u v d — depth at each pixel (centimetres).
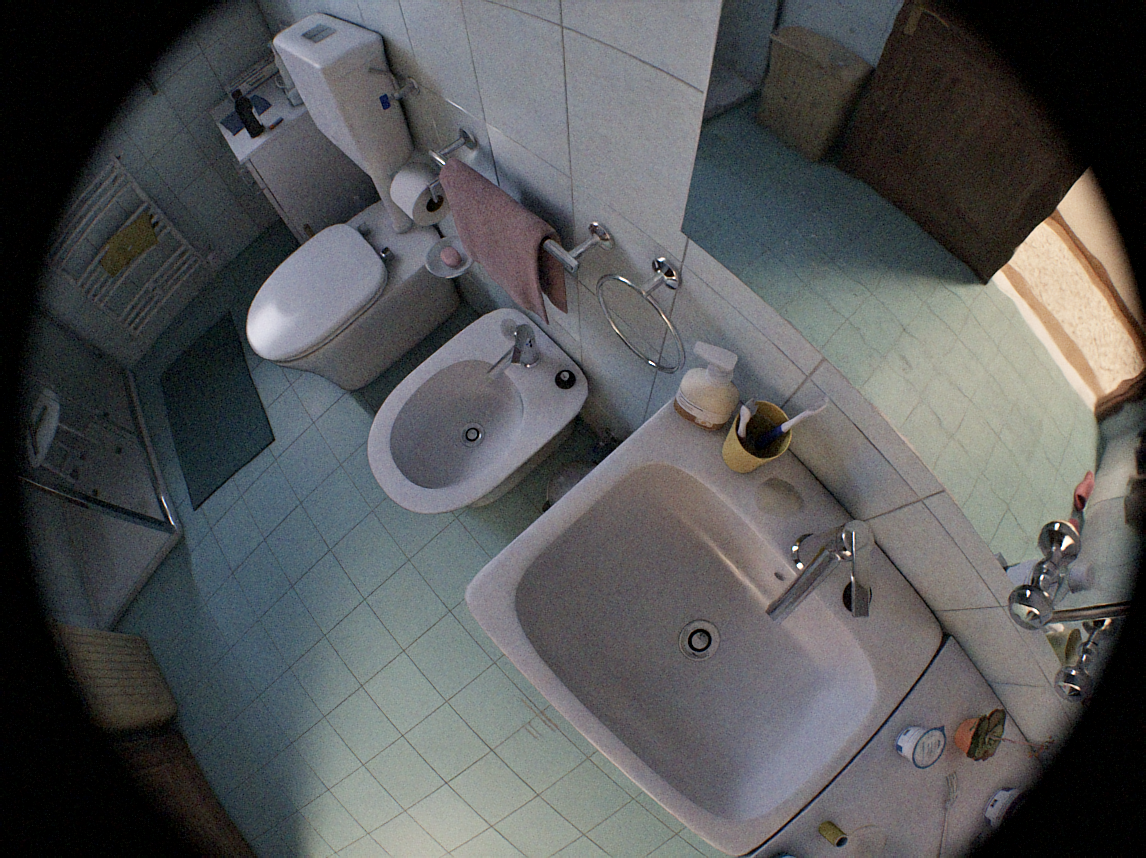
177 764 111.5
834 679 68.4
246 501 155.1
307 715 132.9
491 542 150.4
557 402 120.3
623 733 62.0
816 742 61.2
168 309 174.6
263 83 123.8
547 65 47.8
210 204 157.7
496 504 153.9
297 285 126.6
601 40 38.9
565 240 80.3
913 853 47.6
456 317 173.5
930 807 50.4
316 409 164.7
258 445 160.3
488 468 116.1
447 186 75.0
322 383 167.6
